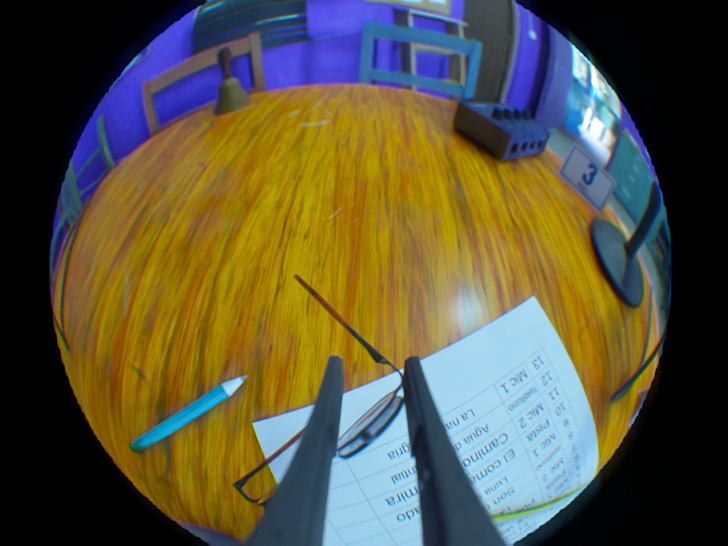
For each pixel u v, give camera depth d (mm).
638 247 166
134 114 687
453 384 148
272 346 158
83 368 116
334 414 63
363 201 231
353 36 990
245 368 149
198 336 157
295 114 336
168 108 815
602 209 269
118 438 94
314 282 185
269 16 568
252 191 237
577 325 169
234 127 321
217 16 434
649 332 154
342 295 180
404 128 316
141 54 337
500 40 1428
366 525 97
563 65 1318
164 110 807
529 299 181
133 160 302
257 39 533
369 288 184
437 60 1305
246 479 74
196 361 148
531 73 1632
